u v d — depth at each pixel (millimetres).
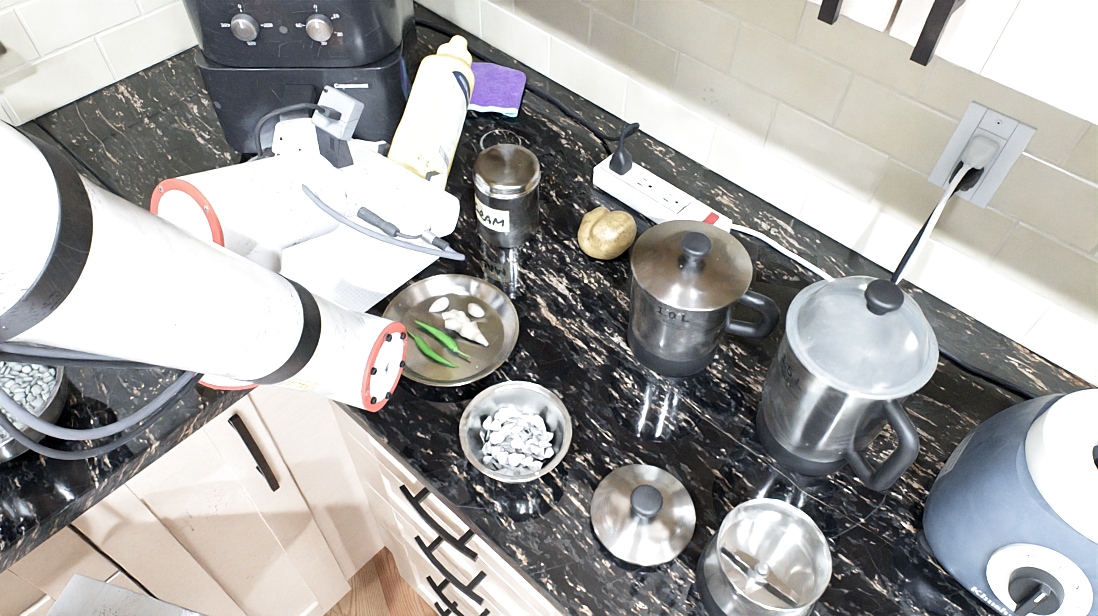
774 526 779
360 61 1007
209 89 1032
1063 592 676
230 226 593
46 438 852
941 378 936
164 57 1285
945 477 791
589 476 842
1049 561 678
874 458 866
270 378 516
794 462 839
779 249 1056
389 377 673
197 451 952
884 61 876
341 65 1006
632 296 881
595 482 838
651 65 1118
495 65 1272
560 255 1043
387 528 1335
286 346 497
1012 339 977
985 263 940
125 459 839
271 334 474
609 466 850
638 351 925
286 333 491
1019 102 804
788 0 913
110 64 1225
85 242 315
